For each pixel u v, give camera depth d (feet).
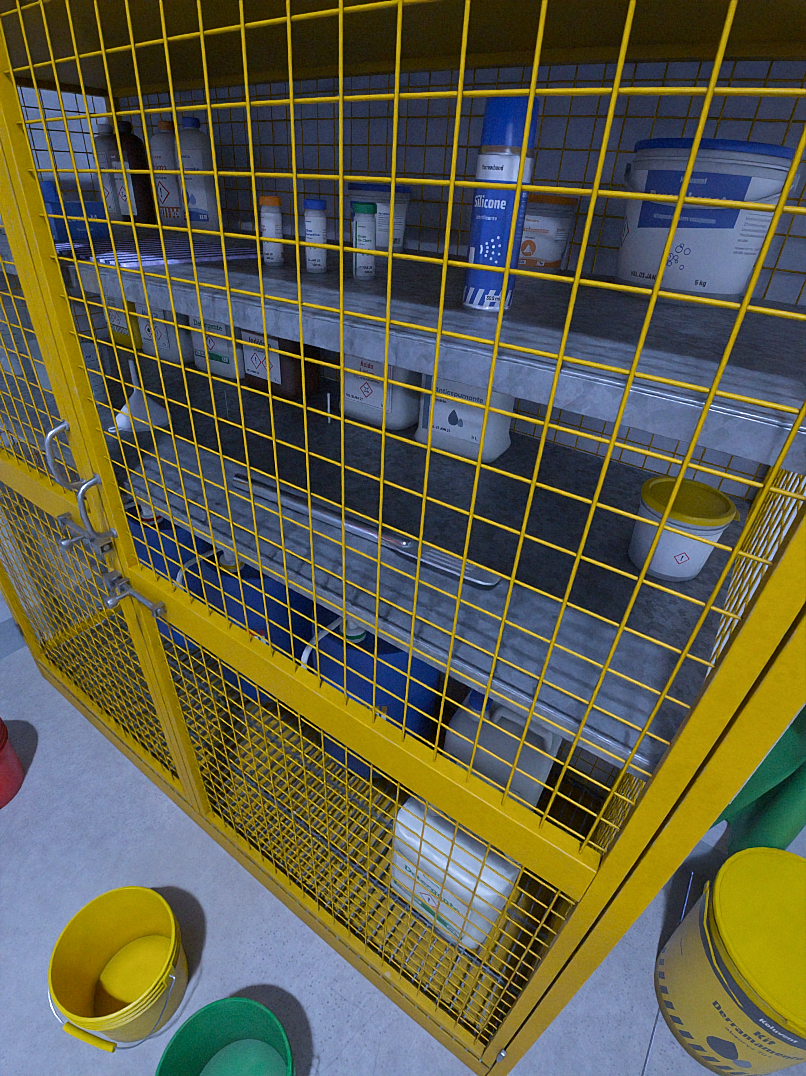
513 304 2.058
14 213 2.196
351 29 2.709
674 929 4.657
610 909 1.924
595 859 1.922
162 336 4.831
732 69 2.468
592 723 1.806
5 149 2.035
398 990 4.190
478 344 1.469
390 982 3.907
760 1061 3.406
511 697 1.927
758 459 1.136
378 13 2.432
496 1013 4.091
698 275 2.240
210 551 4.958
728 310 2.325
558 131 3.068
